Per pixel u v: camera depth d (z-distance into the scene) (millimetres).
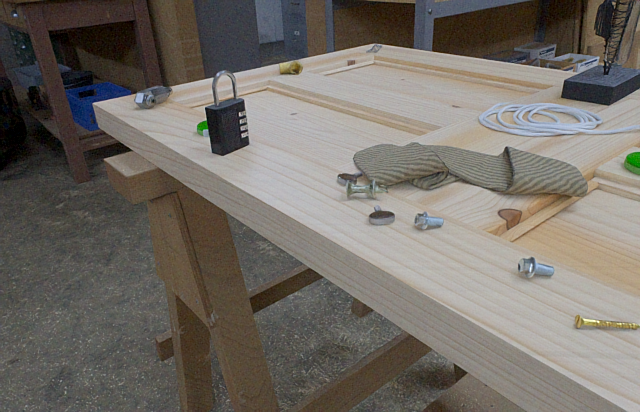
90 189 2514
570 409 293
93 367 1426
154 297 1700
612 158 556
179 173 658
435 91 887
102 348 1493
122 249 1987
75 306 1678
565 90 753
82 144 2538
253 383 871
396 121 730
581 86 734
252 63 2883
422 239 424
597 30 677
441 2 1311
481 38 2118
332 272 446
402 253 407
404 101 787
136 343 1504
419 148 526
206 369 1159
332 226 451
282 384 1336
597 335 315
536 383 306
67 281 1810
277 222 494
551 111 708
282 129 746
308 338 1487
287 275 1275
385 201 489
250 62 2872
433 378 1329
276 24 5151
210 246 791
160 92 838
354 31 1670
